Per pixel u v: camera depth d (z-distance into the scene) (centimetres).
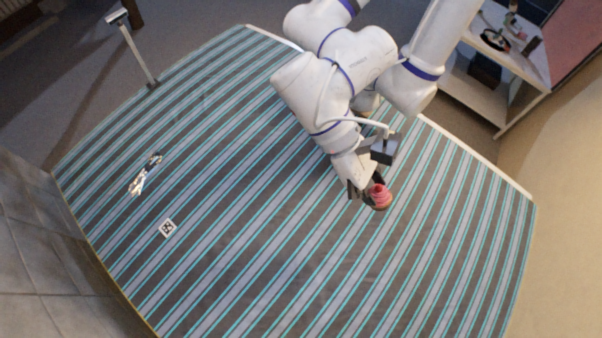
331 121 40.3
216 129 93.9
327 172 87.0
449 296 67.2
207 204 79.6
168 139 91.1
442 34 55.2
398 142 43.0
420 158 91.4
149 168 82.3
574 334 54.1
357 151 49.3
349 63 41.5
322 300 67.2
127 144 89.4
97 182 80.8
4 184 70.3
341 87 42.3
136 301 62.9
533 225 78.7
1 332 31.4
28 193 84.3
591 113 96.7
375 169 56.8
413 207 81.8
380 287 69.1
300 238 75.9
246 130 94.0
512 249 74.2
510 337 80.1
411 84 69.8
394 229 78.0
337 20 46.3
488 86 213.2
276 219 78.4
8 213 61.8
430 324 63.2
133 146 89.0
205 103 100.1
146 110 97.9
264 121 96.3
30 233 66.4
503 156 189.3
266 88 104.9
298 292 68.1
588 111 99.7
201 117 96.5
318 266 72.0
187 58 114.7
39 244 66.9
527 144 157.0
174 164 86.0
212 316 63.3
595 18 106.1
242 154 89.0
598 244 63.7
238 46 119.4
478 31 165.2
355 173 50.9
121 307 82.3
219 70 110.1
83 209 75.3
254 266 71.2
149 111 97.7
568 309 62.1
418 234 77.2
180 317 62.2
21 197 76.3
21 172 89.7
